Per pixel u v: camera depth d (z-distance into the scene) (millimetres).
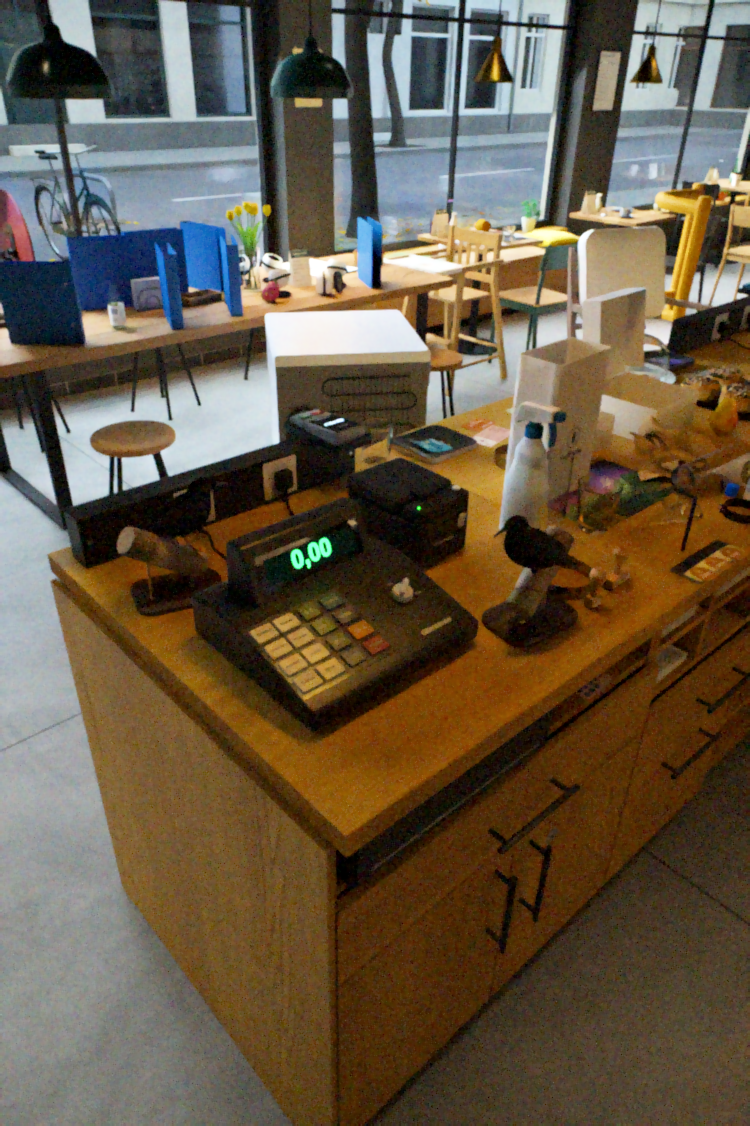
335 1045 1190
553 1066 1593
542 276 4864
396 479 1448
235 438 4257
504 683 1165
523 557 1189
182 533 1276
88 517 1368
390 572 1270
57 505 3314
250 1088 1548
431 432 1950
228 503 1562
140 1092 1540
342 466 1733
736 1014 1689
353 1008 1181
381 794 982
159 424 3196
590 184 7205
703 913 1889
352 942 1092
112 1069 1574
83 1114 1507
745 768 2287
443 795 1093
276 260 4073
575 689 1207
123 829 1699
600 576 1293
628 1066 1596
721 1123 1515
